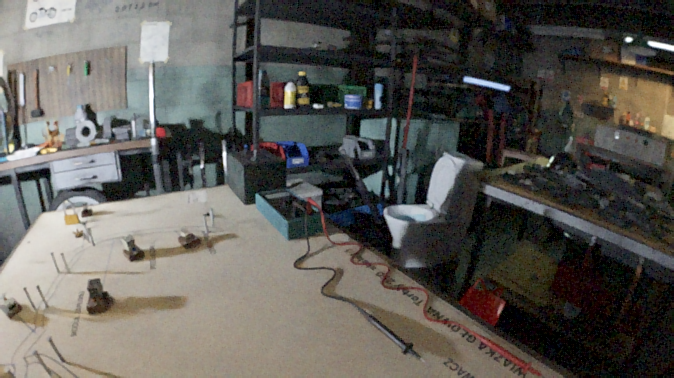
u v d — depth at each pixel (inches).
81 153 46.52
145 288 14.69
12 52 41.30
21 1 37.35
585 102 145.62
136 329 11.54
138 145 53.63
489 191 49.74
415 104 129.60
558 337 44.07
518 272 55.94
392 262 19.54
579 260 66.15
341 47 100.19
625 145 95.37
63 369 7.76
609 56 116.64
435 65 130.12
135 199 27.75
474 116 120.25
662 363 26.09
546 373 9.37
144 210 25.26
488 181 51.30
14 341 7.63
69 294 12.44
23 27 40.96
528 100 159.75
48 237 17.74
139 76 67.37
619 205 36.86
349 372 10.86
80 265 15.36
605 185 50.46
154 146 53.56
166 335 11.66
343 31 98.47
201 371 10.10
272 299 15.34
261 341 12.30
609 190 49.33
